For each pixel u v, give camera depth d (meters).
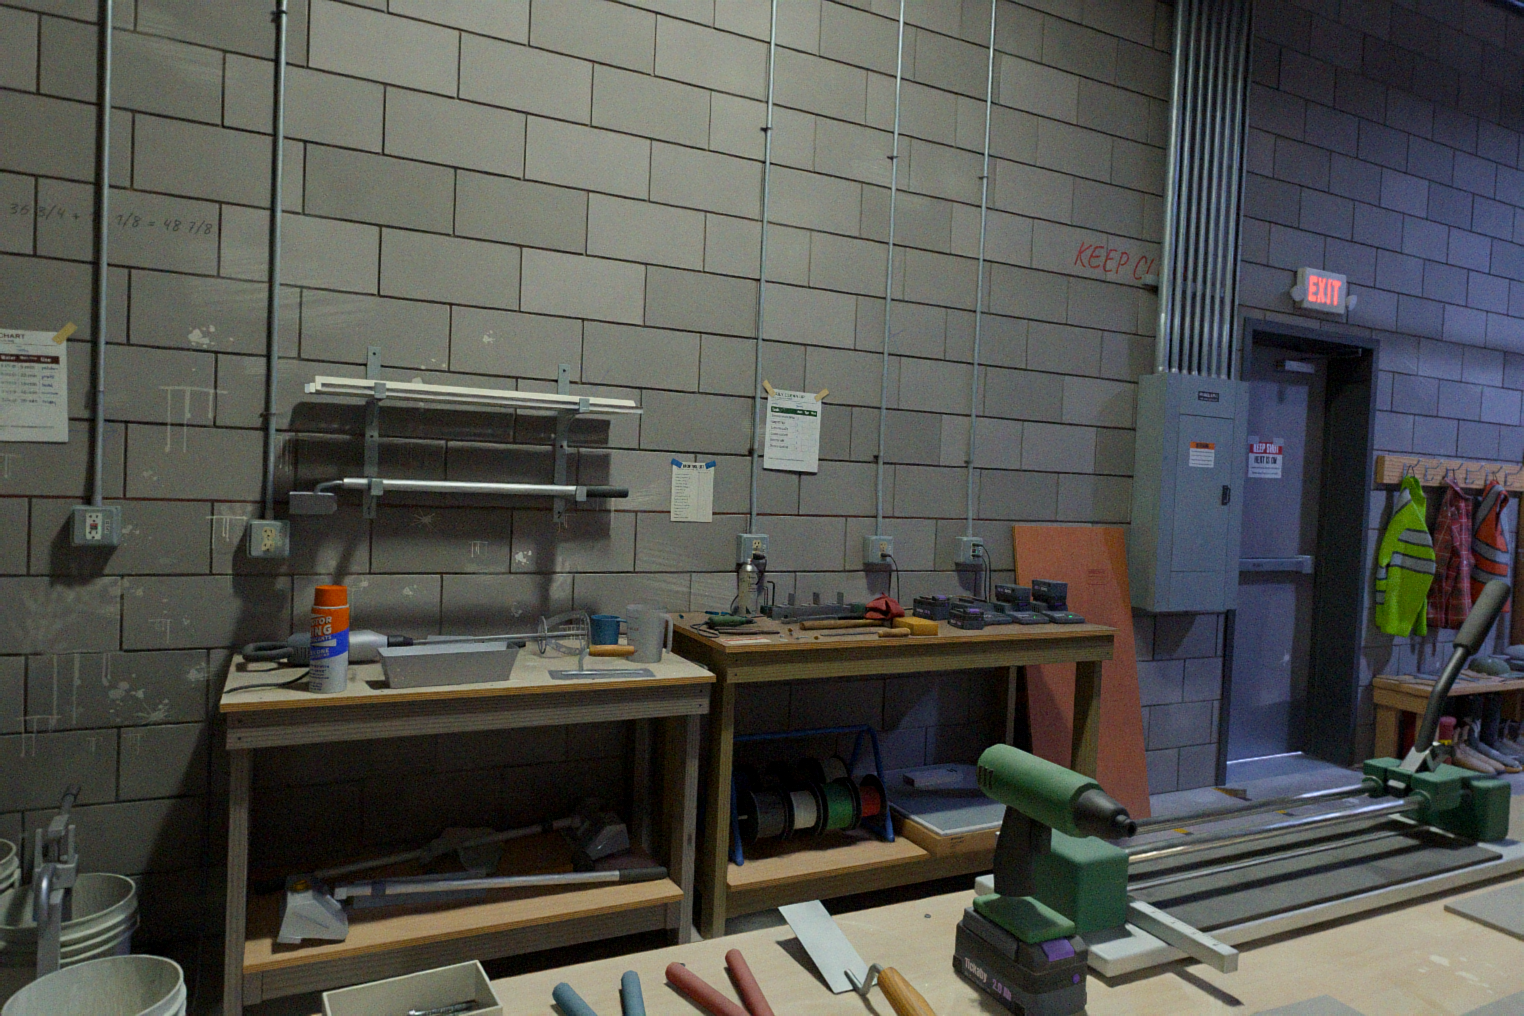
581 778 3.119
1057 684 3.821
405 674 2.316
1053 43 3.842
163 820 2.604
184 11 2.539
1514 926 1.108
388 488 2.634
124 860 2.568
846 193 3.453
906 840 3.112
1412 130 4.902
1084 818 0.840
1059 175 3.886
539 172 2.968
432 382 2.857
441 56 2.826
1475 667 5.190
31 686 2.461
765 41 3.290
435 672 2.351
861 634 2.945
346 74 2.718
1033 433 3.890
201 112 2.566
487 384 2.928
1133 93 4.045
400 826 2.877
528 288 2.970
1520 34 5.290
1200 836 1.108
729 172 3.249
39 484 2.448
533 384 2.991
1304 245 4.575
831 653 2.809
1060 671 3.838
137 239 2.517
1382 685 4.872
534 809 3.055
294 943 2.283
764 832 2.883
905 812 3.166
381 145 2.775
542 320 2.993
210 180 2.583
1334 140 4.636
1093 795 0.848
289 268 2.676
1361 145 4.726
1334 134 4.634
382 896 2.508
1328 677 4.990
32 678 2.461
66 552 2.481
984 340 3.757
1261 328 4.448
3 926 2.100
